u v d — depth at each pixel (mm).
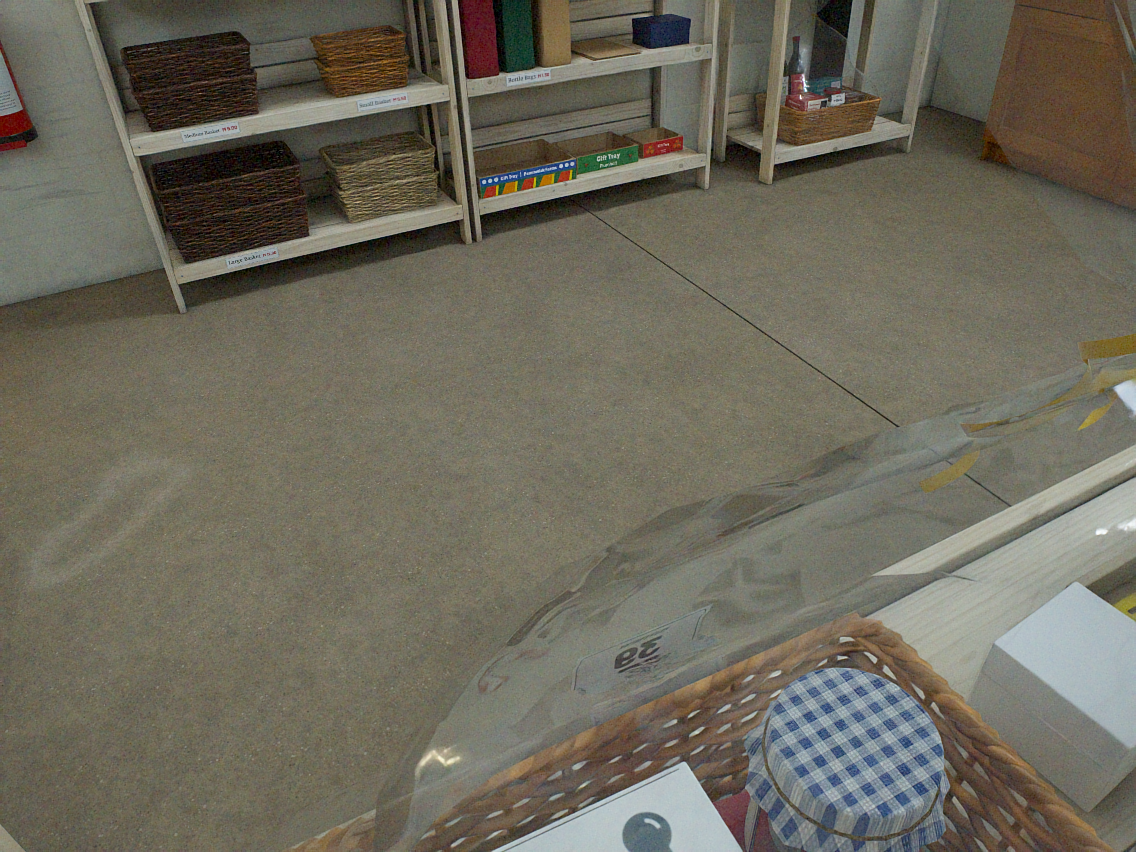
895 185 3349
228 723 1402
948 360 2257
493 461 1967
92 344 2510
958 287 2605
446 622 1571
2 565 1732
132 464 2007
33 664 1514
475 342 2426
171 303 2715
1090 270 2677
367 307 2633
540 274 2780
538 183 3061
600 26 3217
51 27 2420
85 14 2112
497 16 2761
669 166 3231
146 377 2338
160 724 1403
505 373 2282
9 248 2680
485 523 1792
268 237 2710
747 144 3469
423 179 2867
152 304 2715
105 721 1409
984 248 2836
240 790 1299
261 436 2083
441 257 2922
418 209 2932
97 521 1839
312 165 2991
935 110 4212
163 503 1883
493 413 2128
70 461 2026
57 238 2734
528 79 2777
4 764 1343
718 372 2248
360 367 2337
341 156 2937
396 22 2879
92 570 1713
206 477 1956
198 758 1348
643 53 2941
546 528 1773
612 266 2810
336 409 2170
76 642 1555
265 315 2617
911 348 2314
